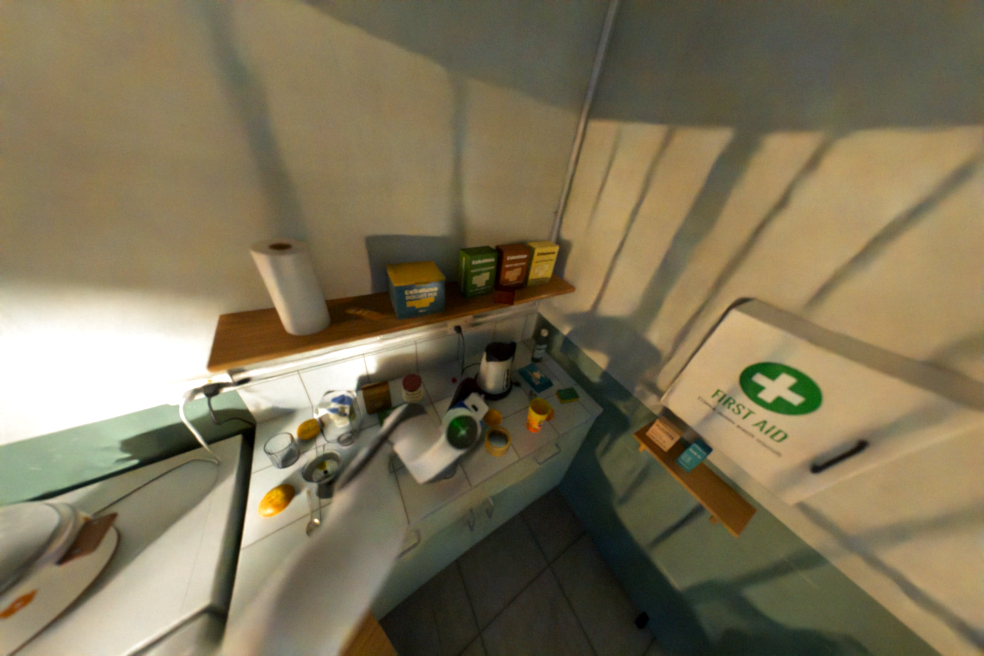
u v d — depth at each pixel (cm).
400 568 98.4
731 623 101.3
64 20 49.5
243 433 100.0
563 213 121.0
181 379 80.2
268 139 63.4
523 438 107.8
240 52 56.5
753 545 88.7
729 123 71.4
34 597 61.6
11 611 60.0
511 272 104.9
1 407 69.7
